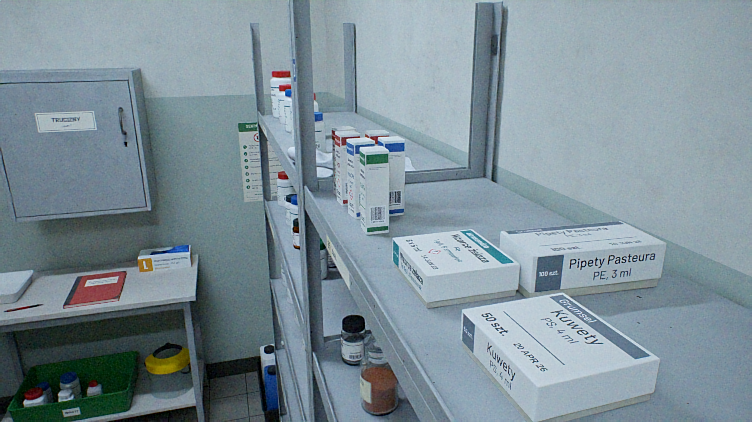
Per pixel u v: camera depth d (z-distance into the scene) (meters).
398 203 0.876
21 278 2.479
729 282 0.604
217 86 2.593
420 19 1.431
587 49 0.799
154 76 2.501
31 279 2.466
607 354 0.418
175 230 2.740
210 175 2.708
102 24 2.380
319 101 2.754
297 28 0.941
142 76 2.487
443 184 1.074
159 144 2.596
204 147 2.660
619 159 0.755
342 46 2.340
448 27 1.265
